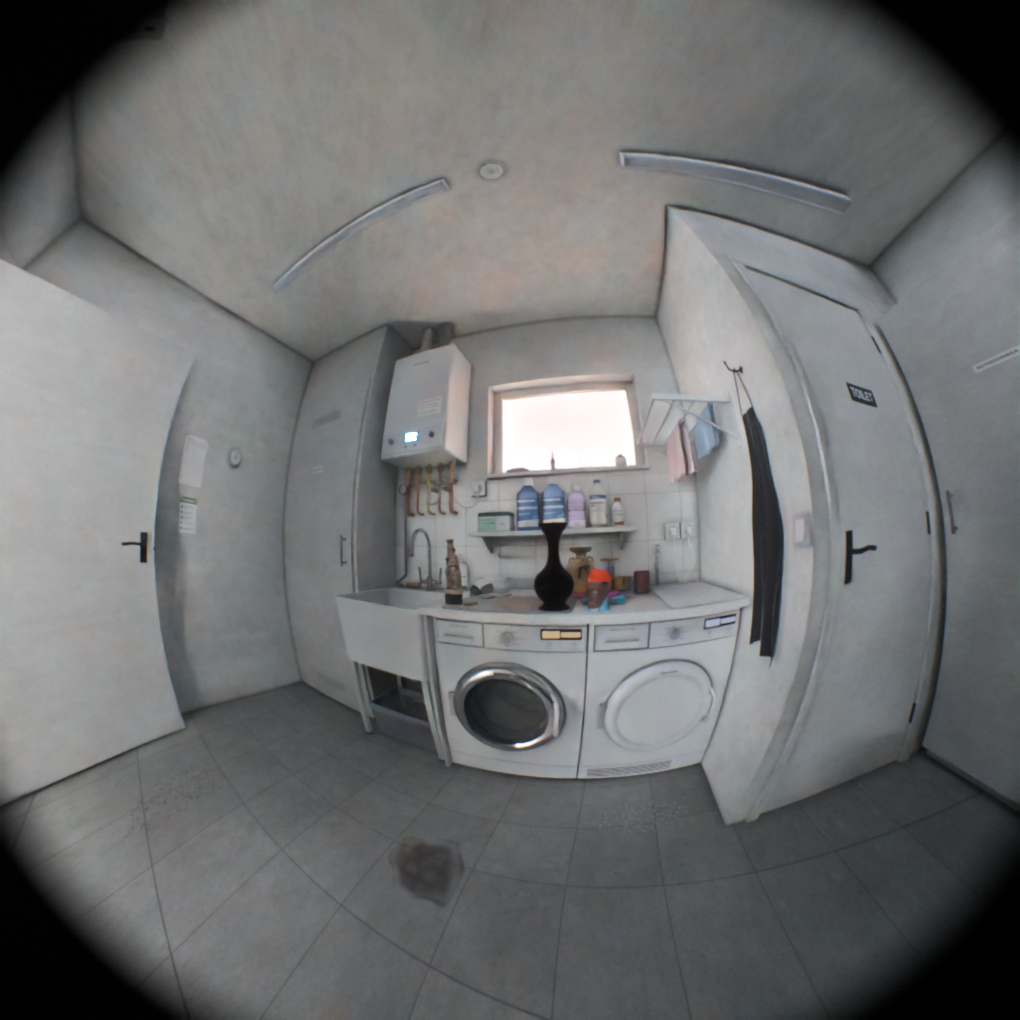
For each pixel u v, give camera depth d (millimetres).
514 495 1715
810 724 331
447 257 1161
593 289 1460
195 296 492
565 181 629
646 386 1610
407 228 869
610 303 1577
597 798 732
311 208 479
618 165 475
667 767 807
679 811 491
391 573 1793
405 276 1252
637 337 1655
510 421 1913
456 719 1063
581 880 270
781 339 503
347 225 684
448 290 1451
